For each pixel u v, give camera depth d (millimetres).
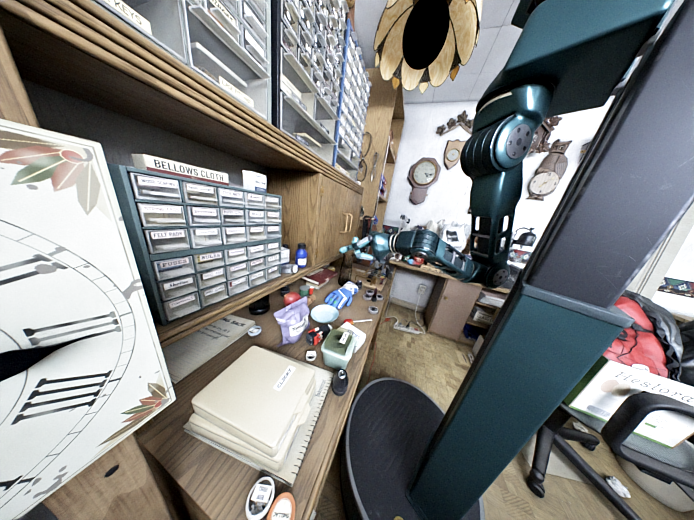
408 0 672
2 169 72
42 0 143
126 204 230
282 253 615
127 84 213
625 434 539
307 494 252
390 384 856
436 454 433
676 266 1236
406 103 1568
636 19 196
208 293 353
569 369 251
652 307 931
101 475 151
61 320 94
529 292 273
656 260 1179
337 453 748
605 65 247
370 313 737
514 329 293
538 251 304
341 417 353
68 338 97
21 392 88
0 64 134
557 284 259
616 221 217
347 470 553
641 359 599
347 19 559
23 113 146
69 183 86
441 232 1499
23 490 96
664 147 190
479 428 351
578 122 1233
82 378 106
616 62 240
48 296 89
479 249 470
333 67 551
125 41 182
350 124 744
